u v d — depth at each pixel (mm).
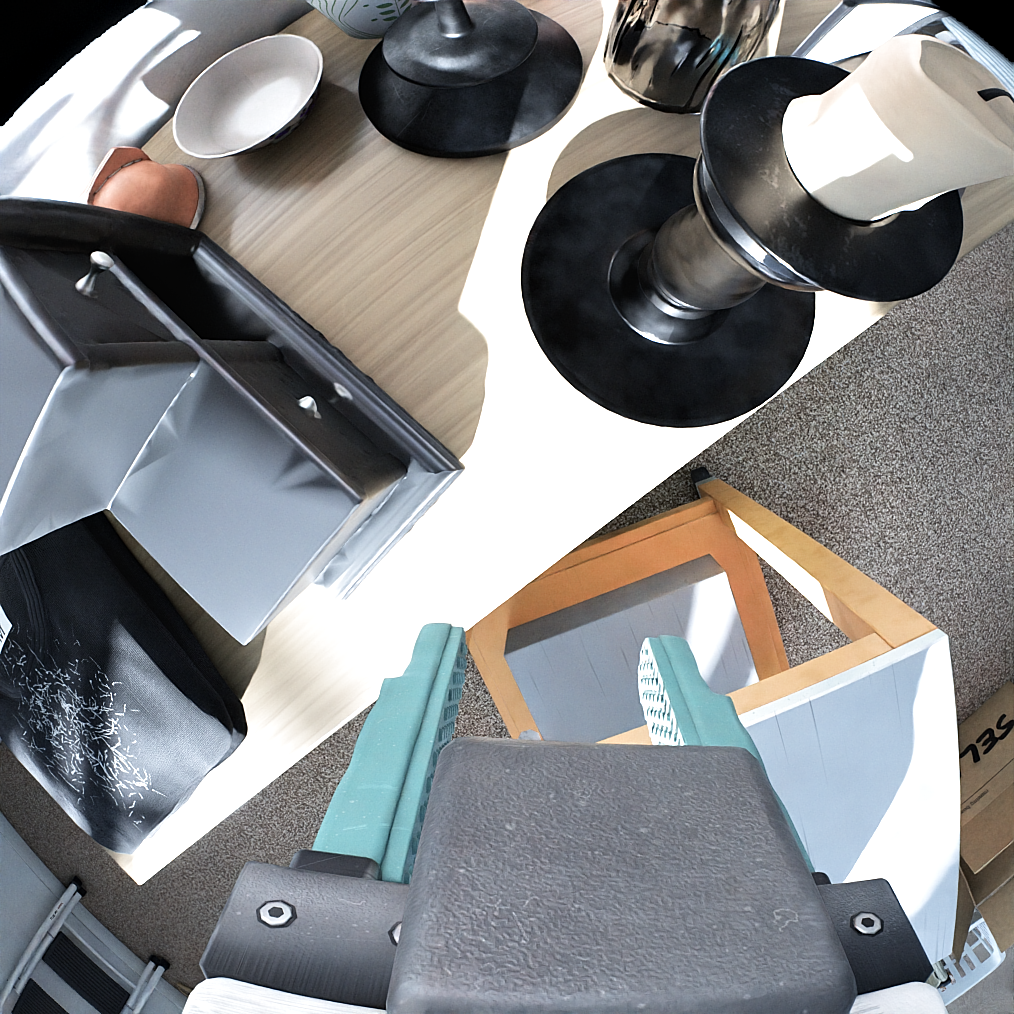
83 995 1276
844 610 529
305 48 255
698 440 370
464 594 399
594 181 317
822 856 465
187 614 406
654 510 1209
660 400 356
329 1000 56
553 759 62
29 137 179
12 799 1484
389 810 101
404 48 239
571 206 323
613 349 352
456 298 348
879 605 492
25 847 1525
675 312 311
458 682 159
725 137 119
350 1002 56
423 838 52
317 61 258
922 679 419
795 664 1296
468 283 345
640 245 321
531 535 388
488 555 392
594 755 63
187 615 406
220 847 1469
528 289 335
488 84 274
